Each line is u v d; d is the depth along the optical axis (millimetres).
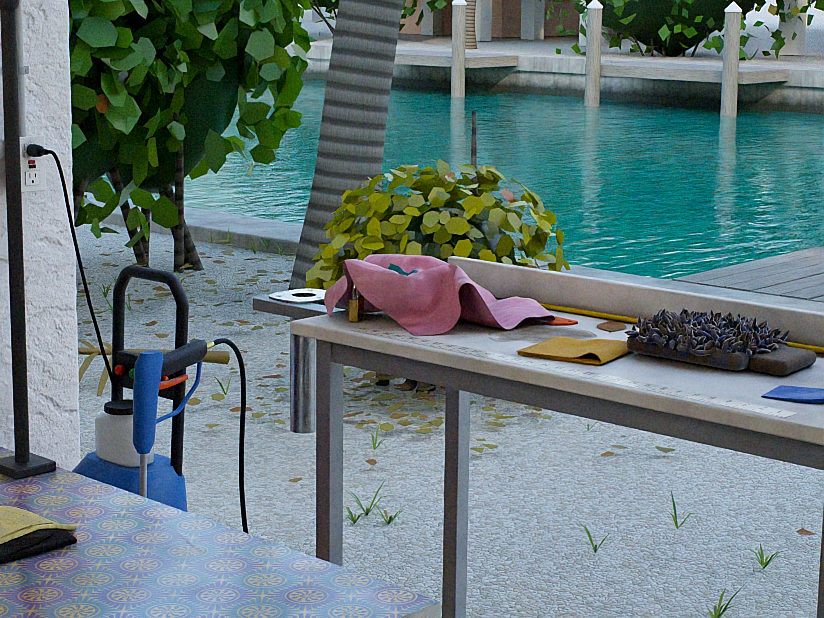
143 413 3240
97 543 1842
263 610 1654
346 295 2787
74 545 1834
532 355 2473
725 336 2392
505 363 2426
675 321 2476
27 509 1955
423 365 2565
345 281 2722
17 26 3474
